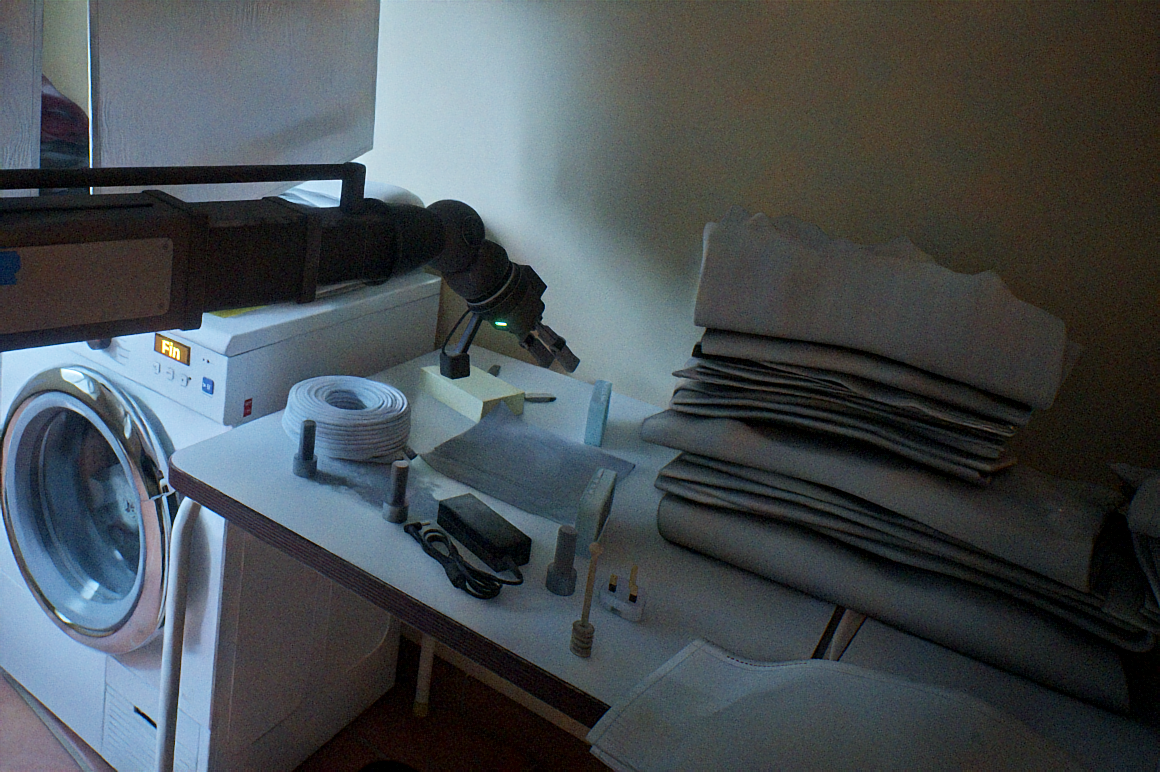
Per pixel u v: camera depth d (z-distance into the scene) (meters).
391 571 0.975
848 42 1.320
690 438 1.087
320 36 1.450
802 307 1.002
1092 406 1.181
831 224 1.352
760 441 1.037
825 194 1.353
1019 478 0.980
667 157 1.492
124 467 1.417
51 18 2.487
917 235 1.286
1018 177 1.210
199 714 1.435
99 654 1.591
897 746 0.681
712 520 1.057
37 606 1.701
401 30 1.791
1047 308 1.202
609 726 0.779
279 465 1.178
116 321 0.700
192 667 1.436
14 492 1.627
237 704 1.467
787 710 0.747
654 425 1.125
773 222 1.174
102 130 1.226
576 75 1.577
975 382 0.946
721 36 1.426
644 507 1.166
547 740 1.704
